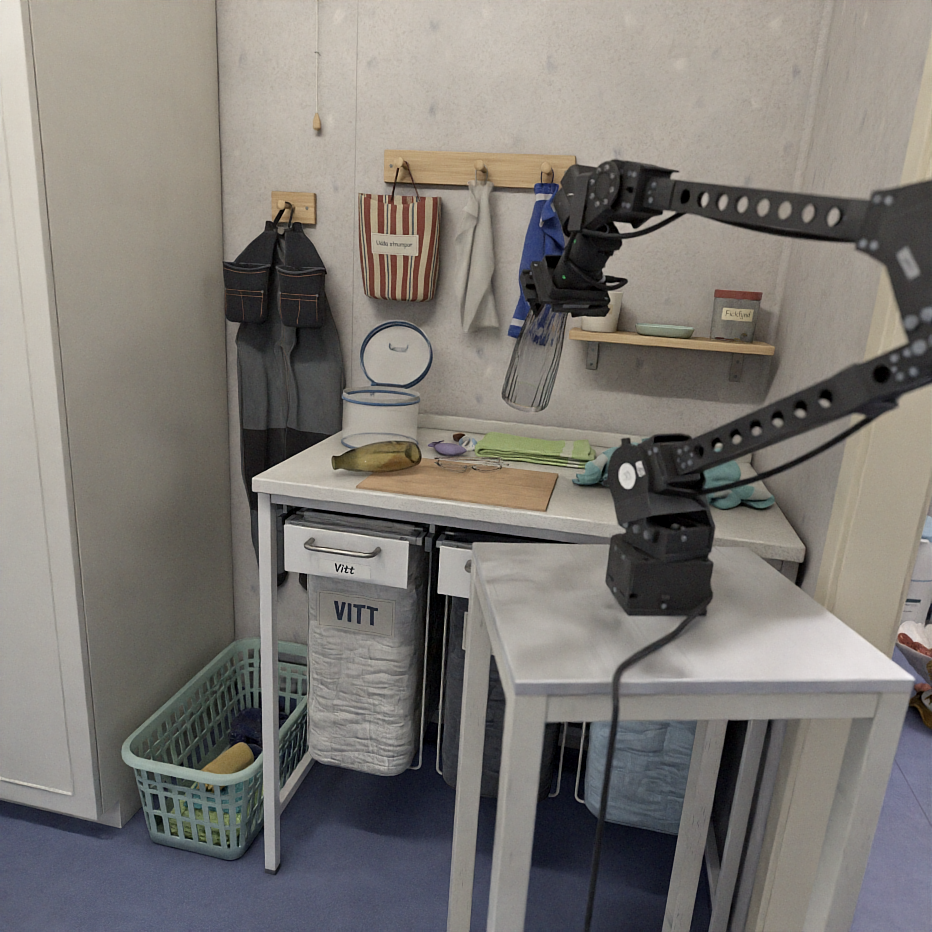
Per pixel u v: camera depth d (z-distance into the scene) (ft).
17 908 4.702
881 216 1.850
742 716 2.367
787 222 2.158
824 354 3.864
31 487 4.499
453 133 5.271
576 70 4.997
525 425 5.629
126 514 5.037
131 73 4.586
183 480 5.671
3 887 4.848
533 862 5.332
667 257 5.178
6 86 3.865
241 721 6.342
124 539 5.047
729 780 4.955
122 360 4.813
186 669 6.030
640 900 5.064
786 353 4.747
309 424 5.985
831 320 3.808
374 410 5.416
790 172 4.880
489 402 5.724
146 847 5.246
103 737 5.070
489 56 5.091
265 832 4.994
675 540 2.665
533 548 3.318
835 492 3.412
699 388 5.359
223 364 6.050
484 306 5.413
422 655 4.960
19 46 3.794
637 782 4.507
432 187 5.399
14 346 4.266
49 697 4.913
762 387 5.258
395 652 4.641
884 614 3.186
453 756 4.765
